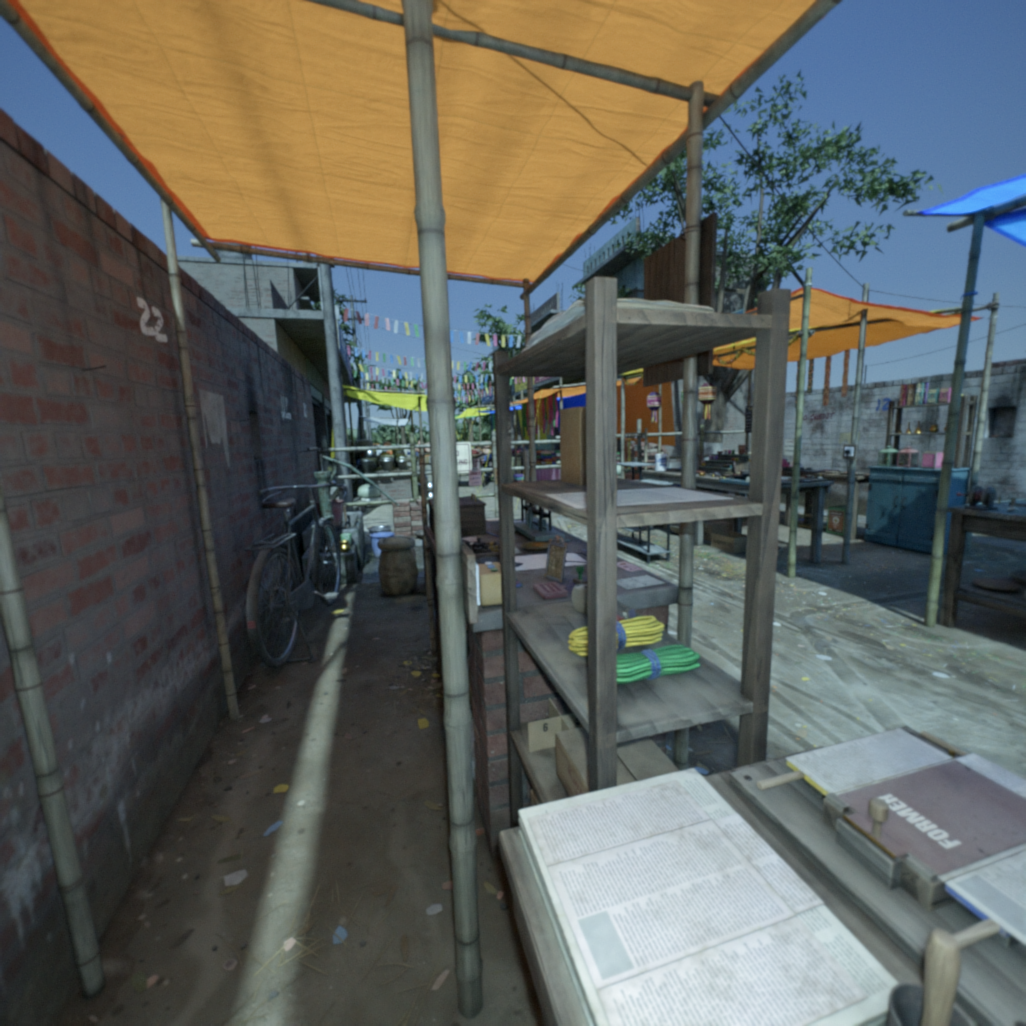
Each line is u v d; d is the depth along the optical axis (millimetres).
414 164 858
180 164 1800
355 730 2249
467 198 1924
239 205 2082
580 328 724
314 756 2072
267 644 3240
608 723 773
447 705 1012
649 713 831
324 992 1182
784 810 692
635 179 1777
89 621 1395
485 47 1157
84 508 1406
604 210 2028
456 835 1054
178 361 2183
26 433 1197
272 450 3980
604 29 1115
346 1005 1153
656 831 638
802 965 474
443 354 902
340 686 2659
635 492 993
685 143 1413
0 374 1129
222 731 2275
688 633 1532
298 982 1205
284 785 1896
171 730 1847
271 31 1151
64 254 1408
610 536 726
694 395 1419
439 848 1586
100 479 1498
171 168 1833
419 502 6720
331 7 1064
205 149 1672
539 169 1708
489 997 1160
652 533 6396
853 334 4990
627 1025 430
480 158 1637
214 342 2709
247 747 2149
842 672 2634
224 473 2703
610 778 789
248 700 2544
